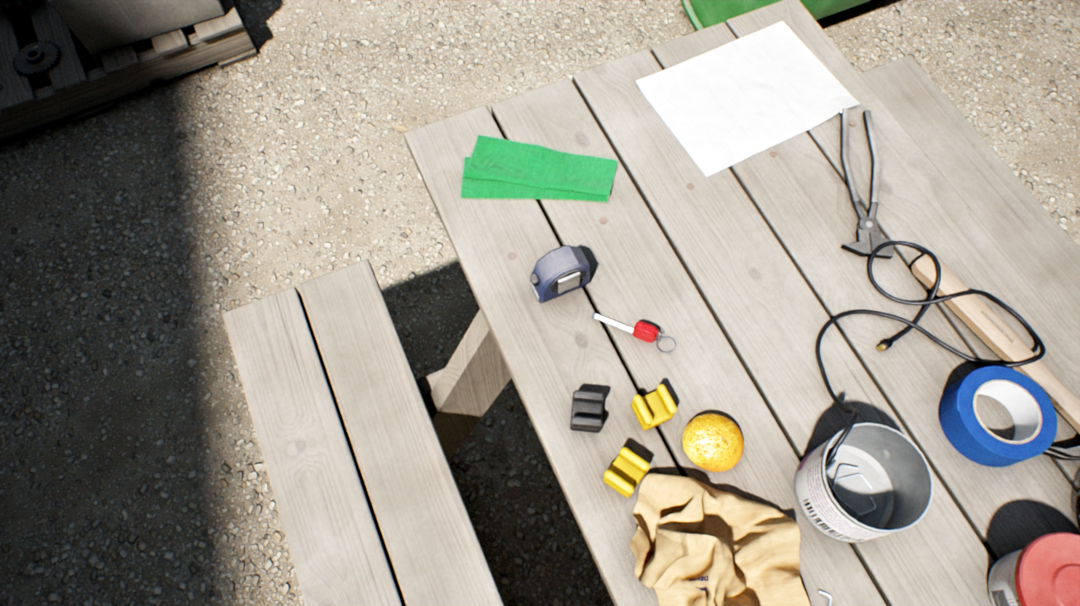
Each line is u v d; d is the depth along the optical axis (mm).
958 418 856
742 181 1052
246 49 2120
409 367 1257
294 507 1155
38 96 1937
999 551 832
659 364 930
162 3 1933
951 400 875
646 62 1146
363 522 1145
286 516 1149
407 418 1218
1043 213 1392
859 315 959
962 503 856
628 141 1080
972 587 815
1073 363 931
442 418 1301
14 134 1985
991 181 1423
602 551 832
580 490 861
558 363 930
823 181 1050
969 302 939
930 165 1063
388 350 1270
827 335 947
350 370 1254
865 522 841
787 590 791
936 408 905
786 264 992
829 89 1124
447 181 1050
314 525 1143
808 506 825
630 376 940
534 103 1112
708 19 2119
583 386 917
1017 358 908
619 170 1058
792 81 1131
